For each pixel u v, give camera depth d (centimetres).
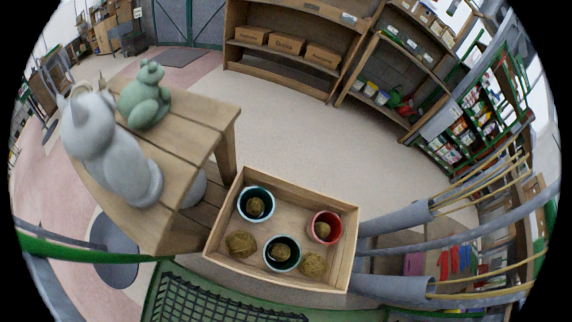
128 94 20.6
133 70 108.5
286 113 114.6
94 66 101.9
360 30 70.3
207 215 59.6
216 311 36.1
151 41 141.3
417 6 49.0
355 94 117.7
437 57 78.3
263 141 96.6
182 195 24.9
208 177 67.9
